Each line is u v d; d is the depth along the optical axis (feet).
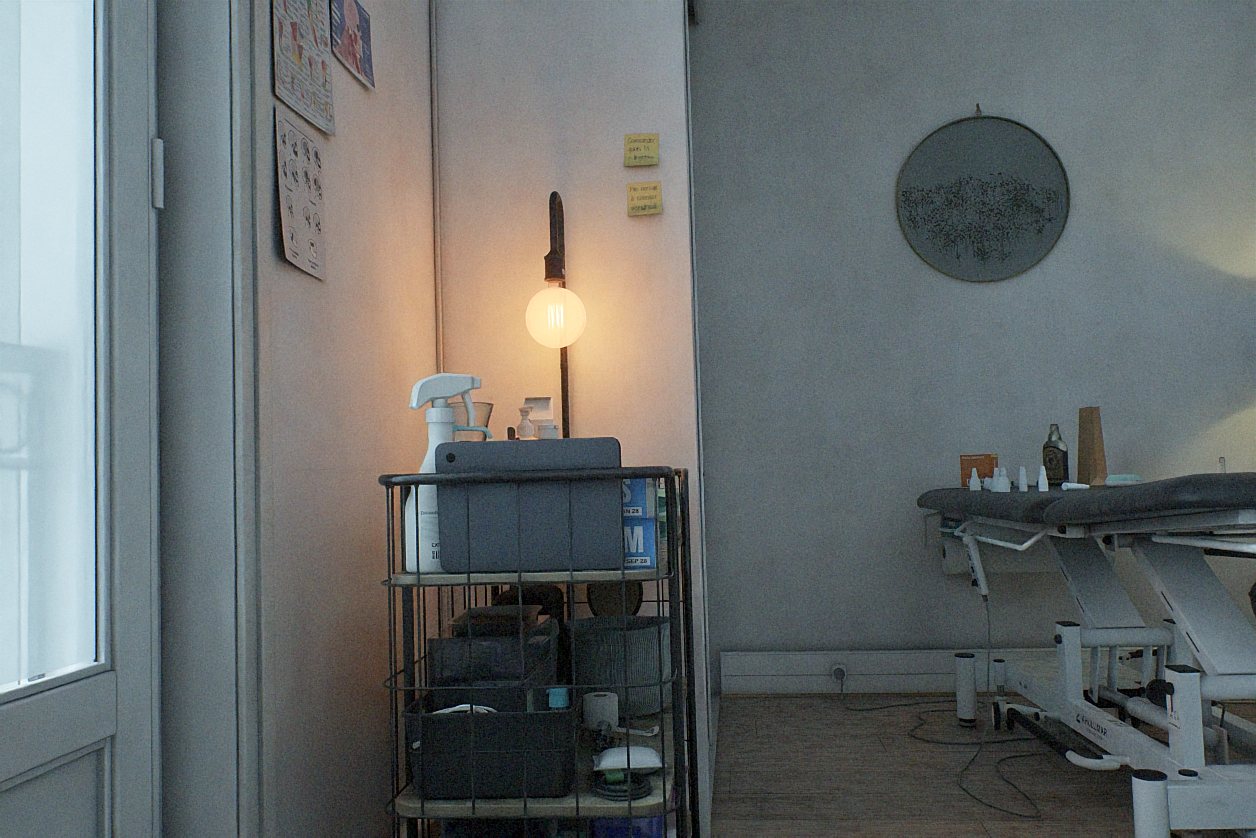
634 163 7.459
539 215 7.550
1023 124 12.160
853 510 12.193
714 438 12.407
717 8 12.659
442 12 7.704
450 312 7.585
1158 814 6.229
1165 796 6.249
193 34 4.557
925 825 7.589
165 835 4.392
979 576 9.296
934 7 12.381
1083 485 8.966
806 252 12.399
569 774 4.446
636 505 4.432
